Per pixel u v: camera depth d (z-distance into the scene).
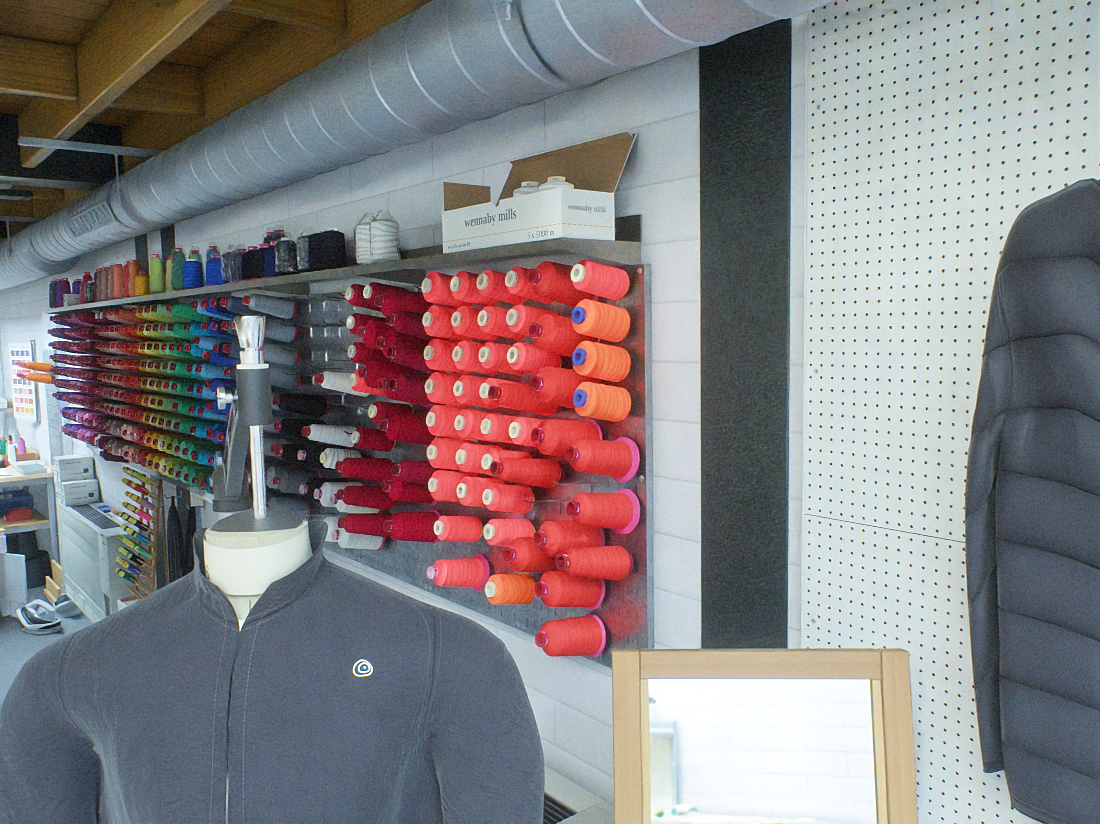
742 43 1.454
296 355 2.835
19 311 7.135
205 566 0.917
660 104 1.605
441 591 2.295
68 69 2.610
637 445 1.691
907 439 1.257
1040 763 1.024
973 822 1.224
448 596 2.270
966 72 1.153
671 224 1.608
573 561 1.622
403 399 2.183
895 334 1.259
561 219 1.543
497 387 1.747
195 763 0.855
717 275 1.533
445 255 1.829
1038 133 1.091
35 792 0.916
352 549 2.682
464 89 1.527
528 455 1.925
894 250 1.250
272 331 2.782
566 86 1.413
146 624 0.907
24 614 5.473
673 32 1.194
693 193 1.562
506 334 1.872
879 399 1.286
